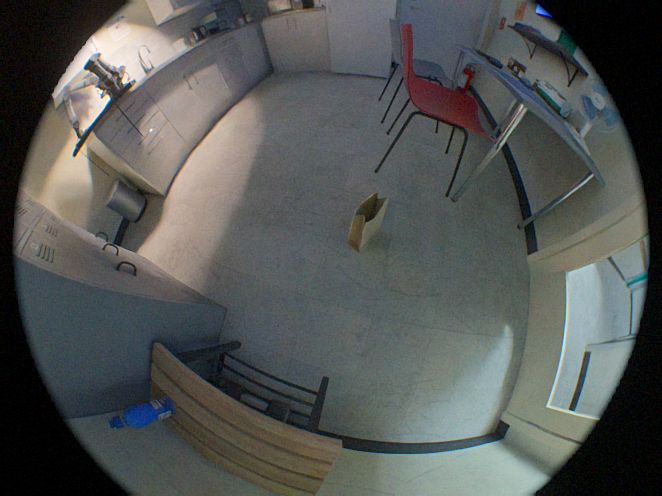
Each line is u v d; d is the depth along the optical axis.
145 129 0.711
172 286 0.641
